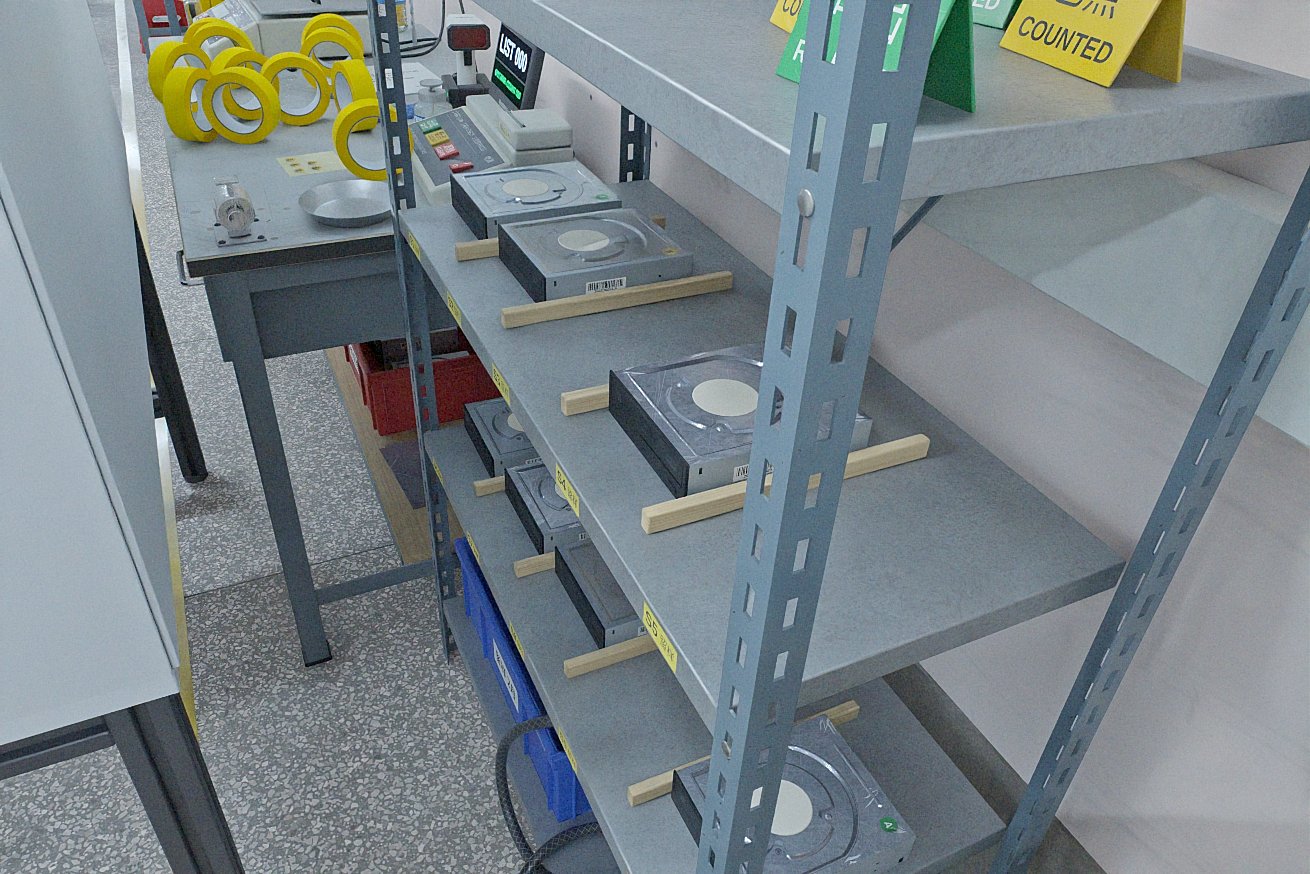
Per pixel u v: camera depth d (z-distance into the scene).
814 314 0.378
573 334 0.935
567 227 1.049
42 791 1.421
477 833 1.398
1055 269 0.720
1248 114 0.480
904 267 0.949
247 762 1.478
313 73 1.570
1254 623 0.683
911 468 0.778
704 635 0.616
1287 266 0.547
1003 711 0.957
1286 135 0.503
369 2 1.054
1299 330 0.565
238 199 1.191
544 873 1.178
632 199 1.238
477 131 1.445
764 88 0.447
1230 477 0.676
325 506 1.989
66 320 0.586
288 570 1.511
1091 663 0.751
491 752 1.514
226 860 0.881
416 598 1.784
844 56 0.327
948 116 0.423
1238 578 0.687
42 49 0.798
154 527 0.772
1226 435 0.588
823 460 0.430
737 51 0.505
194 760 0.802
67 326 0.584
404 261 1.247
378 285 1.367
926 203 0.799
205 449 2.132
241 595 1.769
